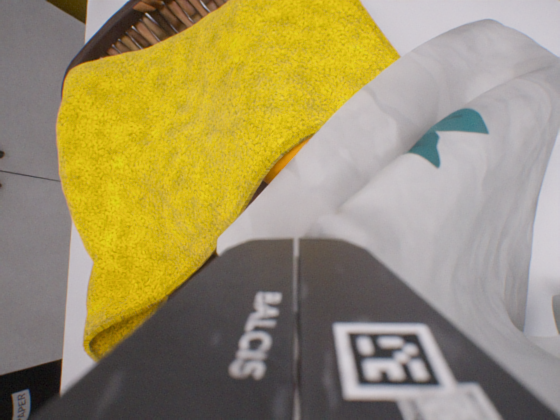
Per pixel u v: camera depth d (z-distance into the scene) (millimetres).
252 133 225
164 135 280
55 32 1333
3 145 1168
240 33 258
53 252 1300
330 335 61
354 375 53
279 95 227
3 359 1147
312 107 224
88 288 295
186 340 60
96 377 54
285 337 60
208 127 259
